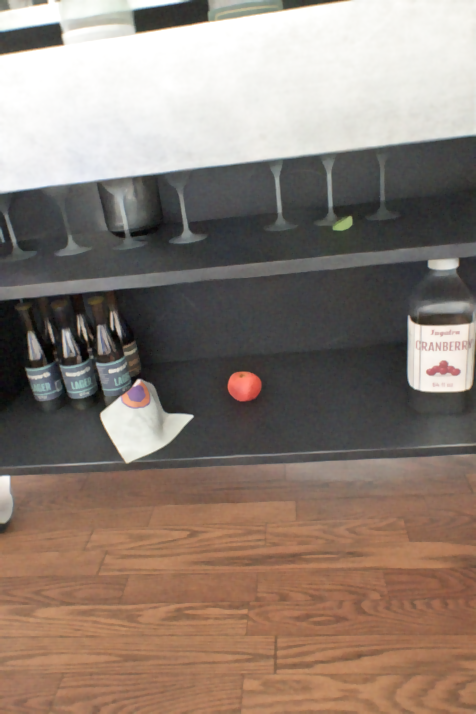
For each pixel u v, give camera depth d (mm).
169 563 891
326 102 562
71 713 677
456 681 655
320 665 695
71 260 913
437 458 1061
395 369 1099
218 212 1123
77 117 590
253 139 584
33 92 583
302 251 772
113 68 566
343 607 772
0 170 622
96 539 966
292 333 1223
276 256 764
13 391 1189
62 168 615
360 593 790
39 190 1136
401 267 1137
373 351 1191
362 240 790
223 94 568
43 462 937
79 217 1153
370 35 533
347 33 534
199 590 831
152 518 1000
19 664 750
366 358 1163
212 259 794
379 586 797
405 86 550
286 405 1018
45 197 1141
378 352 1183
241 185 1095
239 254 803
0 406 1135
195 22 753
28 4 992
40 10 637
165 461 901
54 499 1089
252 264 745
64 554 940
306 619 761
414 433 882
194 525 968
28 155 612
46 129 598
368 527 911
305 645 724
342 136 575
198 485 1074
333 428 925
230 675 698
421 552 847
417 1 518
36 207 1152
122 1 626
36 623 811
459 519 902
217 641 746
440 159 1042
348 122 568
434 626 727
